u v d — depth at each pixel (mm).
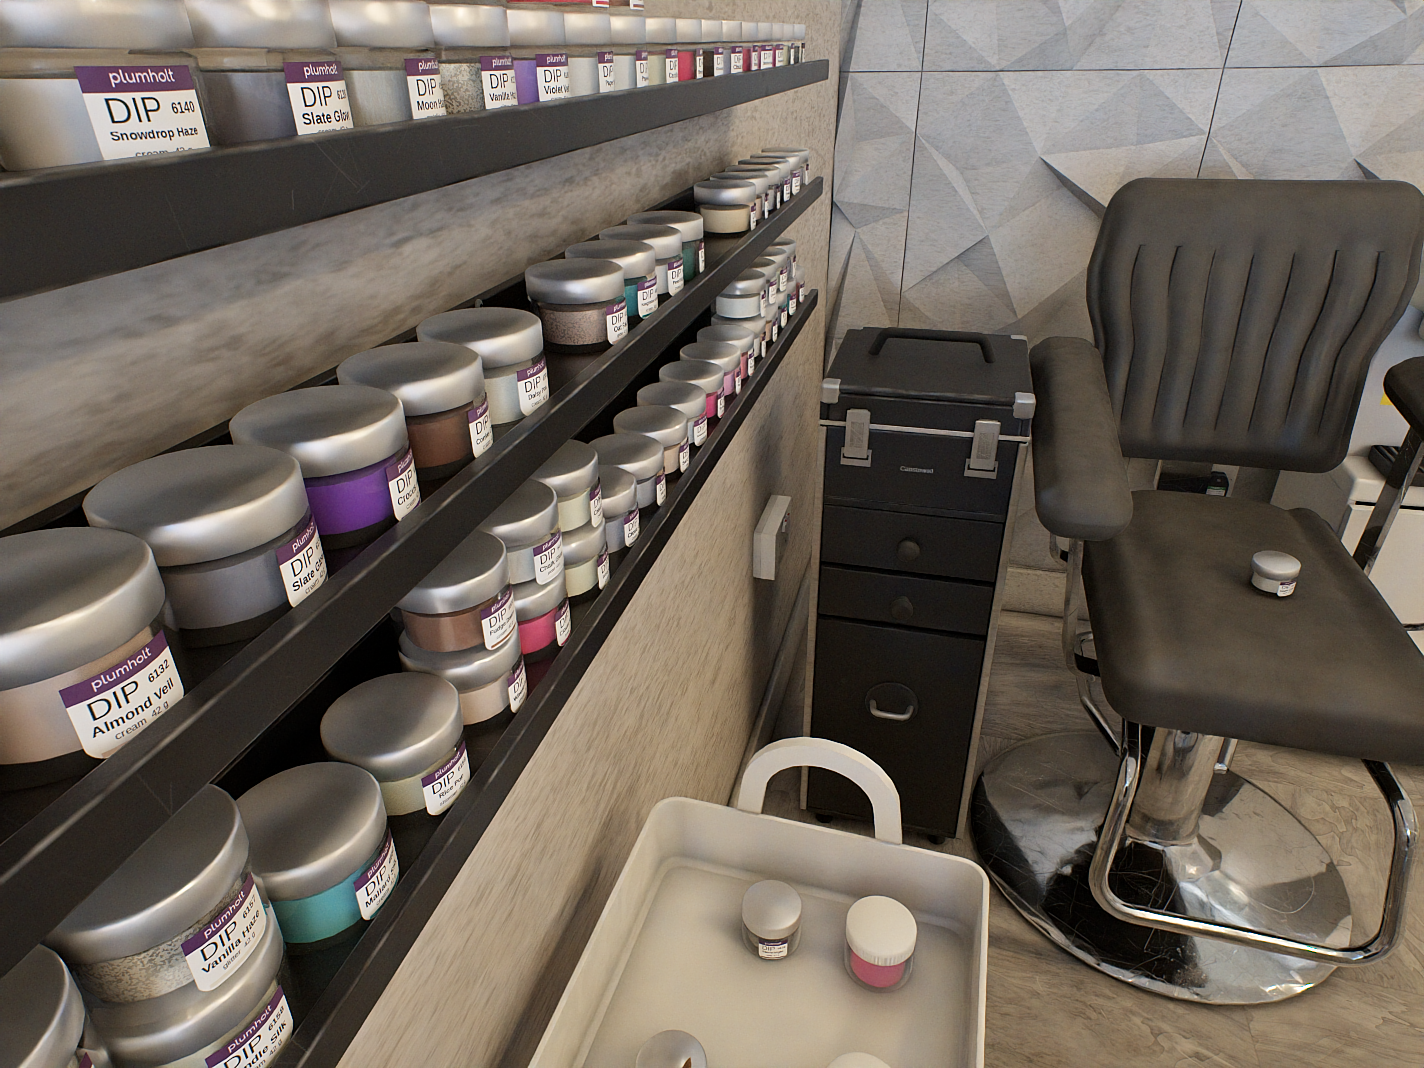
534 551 441
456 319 409
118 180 185
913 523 1303
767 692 1793
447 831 357
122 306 314
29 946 186
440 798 370
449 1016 617
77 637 202
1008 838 1586
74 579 213
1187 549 1316
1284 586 1196
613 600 507
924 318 2000
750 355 846
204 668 249
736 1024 762
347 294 427
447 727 364
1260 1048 1293
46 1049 211
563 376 464
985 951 730
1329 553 1327
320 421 300
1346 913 1470
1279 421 1444
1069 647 1238
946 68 1777
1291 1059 1280
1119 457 1162
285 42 243
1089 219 1842
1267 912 1447
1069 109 1750
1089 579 1347
